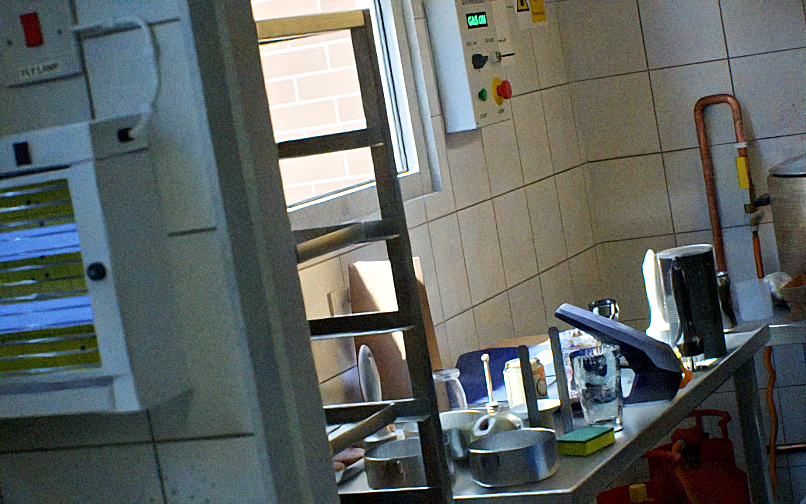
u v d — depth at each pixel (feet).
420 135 12.576
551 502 8.723
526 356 9.371
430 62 12.683
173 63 5.865
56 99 6.064
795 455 14.981
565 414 9.824
